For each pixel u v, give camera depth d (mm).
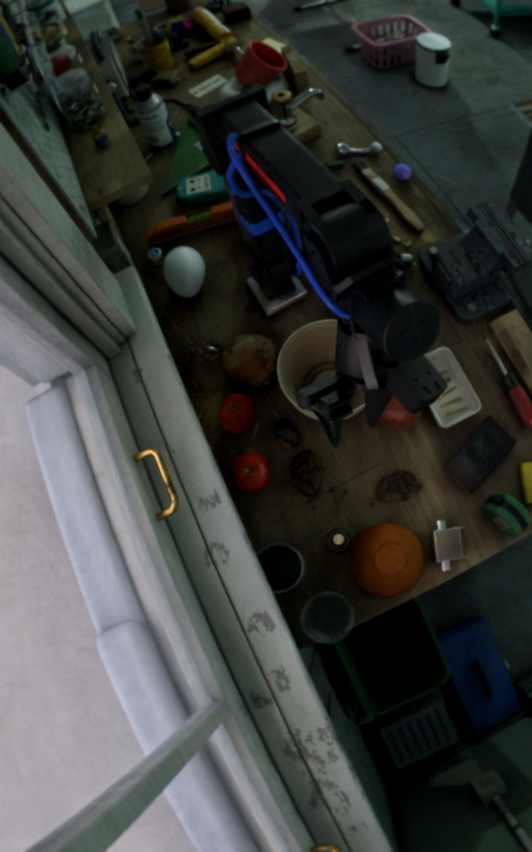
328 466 876
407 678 1325
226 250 1021
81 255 588
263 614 620
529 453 820
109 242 812
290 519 863
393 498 844
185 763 360
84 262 589
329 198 461
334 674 1447
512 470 819
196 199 1047
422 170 2041
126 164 788
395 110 2164
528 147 1338
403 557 765
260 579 632
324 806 536
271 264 810
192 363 966
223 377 949
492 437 805
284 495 875
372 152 1036
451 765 1259
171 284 958
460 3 2398
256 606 624
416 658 1450
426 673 1287
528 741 1136
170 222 1014
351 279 464
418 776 1295
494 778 983
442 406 863
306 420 903
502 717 1337
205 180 1045
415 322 450
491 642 1419
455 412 854
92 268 622
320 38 2410
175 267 943
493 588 1573
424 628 1252
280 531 861
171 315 1001
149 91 971
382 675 1462
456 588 1598
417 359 512
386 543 780
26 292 515
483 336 876
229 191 871
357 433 882
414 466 851
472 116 2094
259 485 838
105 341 703
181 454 691
